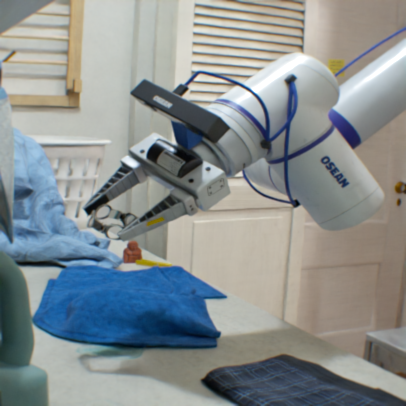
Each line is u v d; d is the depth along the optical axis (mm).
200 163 763
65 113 1967
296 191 855
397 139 2642
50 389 683
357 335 2734
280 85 798
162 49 1964
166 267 1157
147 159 788
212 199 766
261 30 1973
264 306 2159
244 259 2085
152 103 731
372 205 844
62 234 1329
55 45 1916
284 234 2158
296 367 759
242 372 734
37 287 1100
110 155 2049
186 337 863
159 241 2067
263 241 2111
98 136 2022
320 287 2618
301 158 816
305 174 826
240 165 789
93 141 1610
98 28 1961
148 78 2004
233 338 880
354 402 662
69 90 1944
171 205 768
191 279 1182
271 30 1995
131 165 793
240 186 2026
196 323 865
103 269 1206
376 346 1312
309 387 704
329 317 2665
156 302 874
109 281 1106
